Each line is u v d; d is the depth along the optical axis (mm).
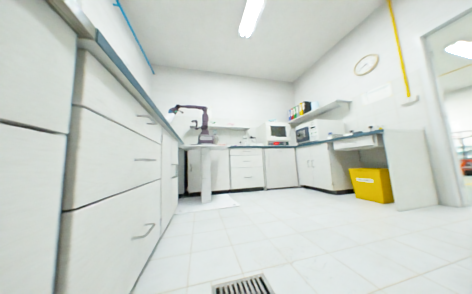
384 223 976
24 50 174
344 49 2157
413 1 1461
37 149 186
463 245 710
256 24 1856
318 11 1774
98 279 291
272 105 3130
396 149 1264
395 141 1274
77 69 264
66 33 230
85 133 265
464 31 2126
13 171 162
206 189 1623
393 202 1416
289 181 2319
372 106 1822
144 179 542
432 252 665
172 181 1090
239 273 576
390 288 488
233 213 1264
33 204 180
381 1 1684
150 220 598
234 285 520
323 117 2541
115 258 350
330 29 2024
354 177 1629
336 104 2160
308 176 2162
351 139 1541
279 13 1783
